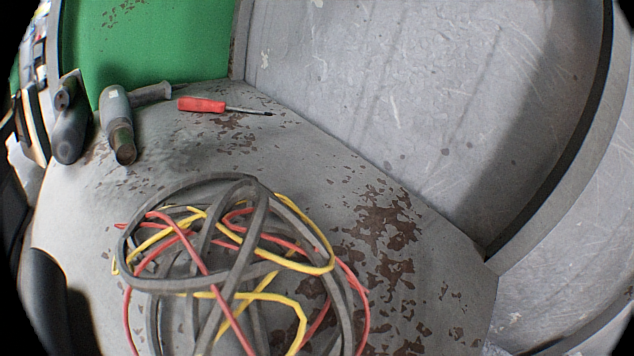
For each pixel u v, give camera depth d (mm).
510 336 230
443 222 264
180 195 193
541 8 95
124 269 82
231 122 338
